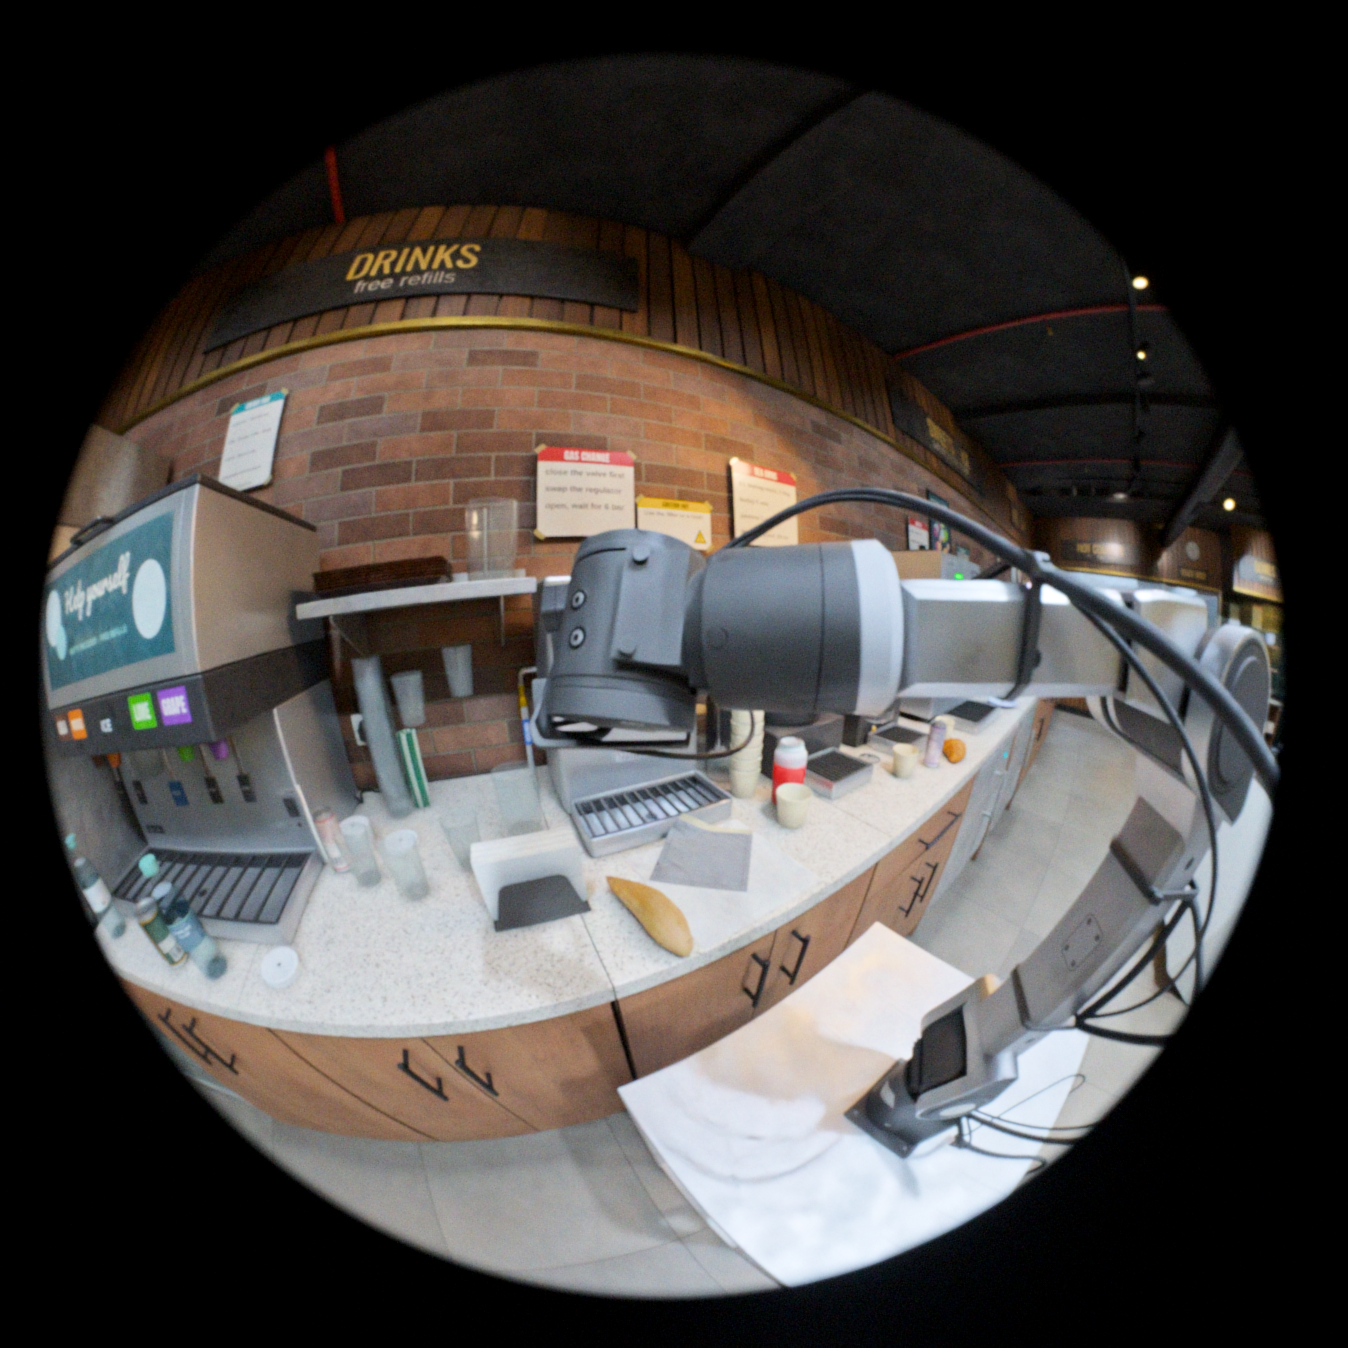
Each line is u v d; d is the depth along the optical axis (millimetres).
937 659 87
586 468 940
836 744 1010
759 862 613
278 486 560
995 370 1191
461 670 917
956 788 786
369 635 784
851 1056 209
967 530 89
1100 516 2543
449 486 808
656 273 856
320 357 497
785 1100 177
